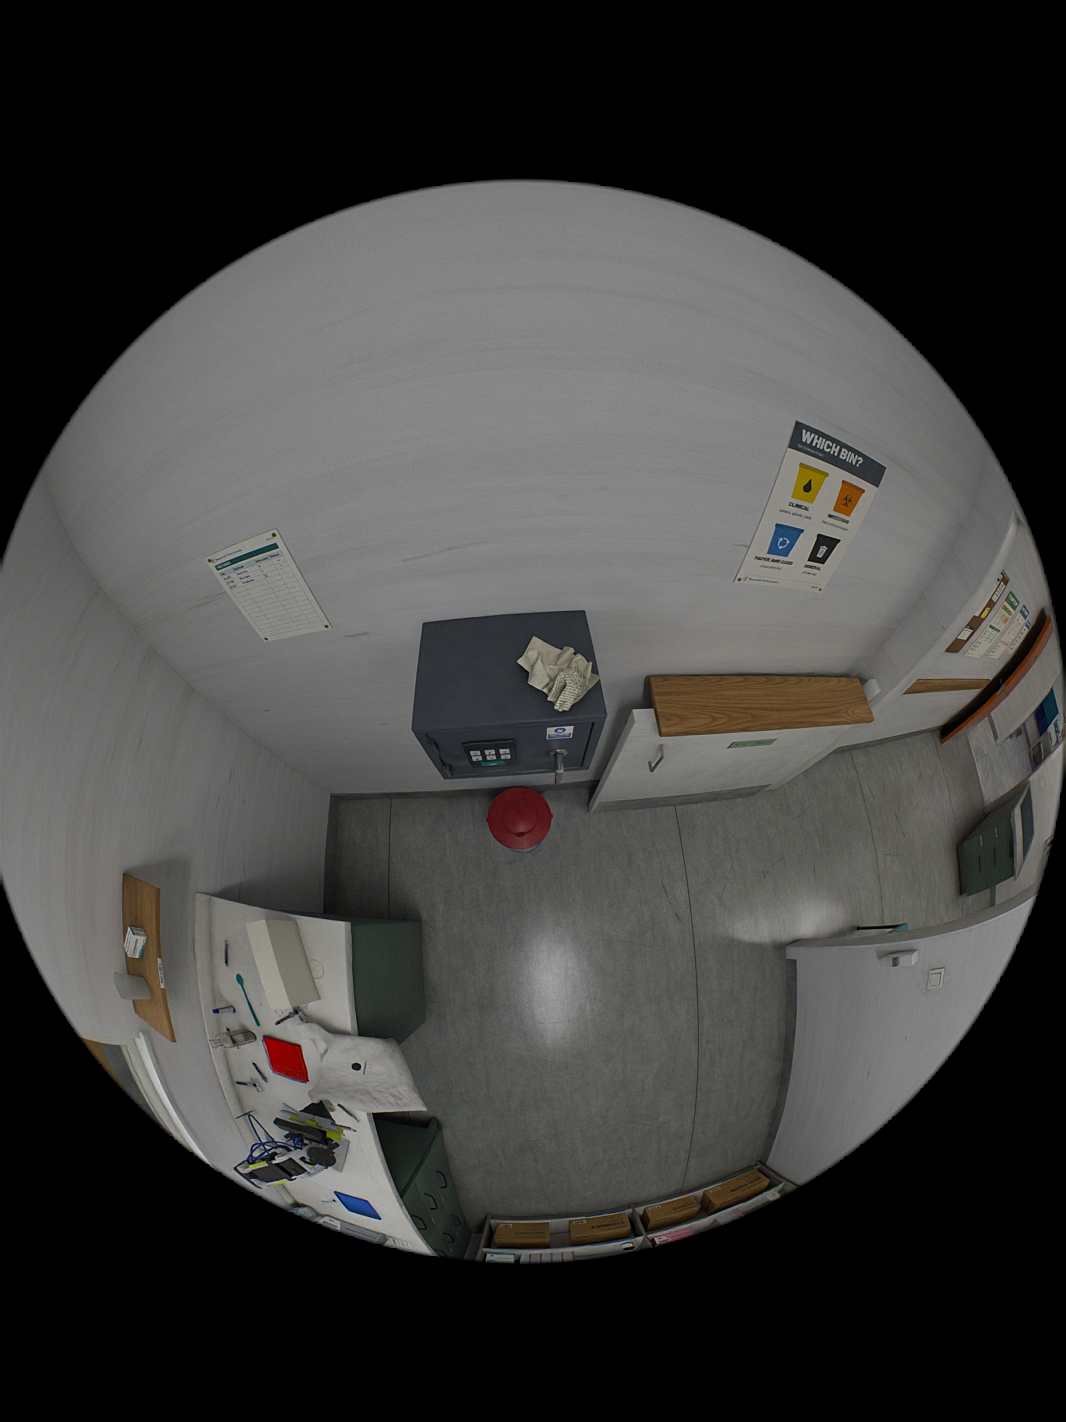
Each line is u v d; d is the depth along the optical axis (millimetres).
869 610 751
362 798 1917
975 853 1076
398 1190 388
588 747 796
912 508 402
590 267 184
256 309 139
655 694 985
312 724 1175
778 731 1068
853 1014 729
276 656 842
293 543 563
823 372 237
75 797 373
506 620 792
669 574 711
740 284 144
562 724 699
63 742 349
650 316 252
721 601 777
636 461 486
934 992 329
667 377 343
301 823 1521
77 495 195
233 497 436
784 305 145
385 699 1075
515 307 255
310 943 788
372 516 550
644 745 1115
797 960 1282
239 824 1081
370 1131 492
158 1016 322
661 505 561
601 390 377
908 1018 390
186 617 648
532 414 416
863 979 771
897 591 658
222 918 795
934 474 277
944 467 234
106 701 517
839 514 500
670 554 663
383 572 667
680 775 1393
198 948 682
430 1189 512
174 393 194
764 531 583
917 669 745
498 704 695
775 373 283
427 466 482
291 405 329
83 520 263
